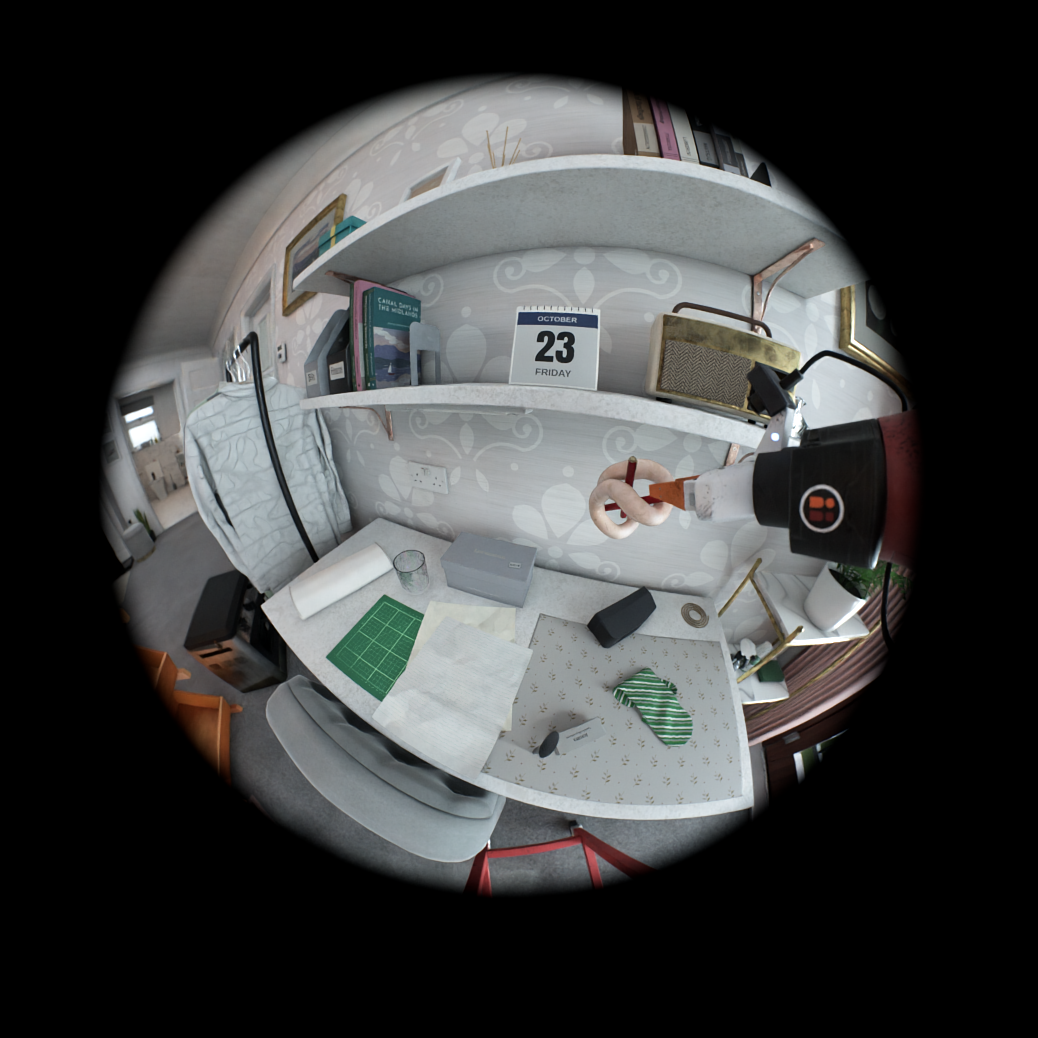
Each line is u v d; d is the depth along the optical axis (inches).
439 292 17.50
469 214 9.04
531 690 13.38
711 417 8.25
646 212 6.93
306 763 4.46
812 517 2.24
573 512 22.41
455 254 14.28
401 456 27.30
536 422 20.07
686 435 15.93
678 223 6.88
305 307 23.13
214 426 12.87
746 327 10.46
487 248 13.60
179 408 47.41
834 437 2.16
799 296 6.82
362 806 3.62
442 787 6.27
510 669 14.92
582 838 7.67
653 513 8.64
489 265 15.20
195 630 13.32
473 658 15.53
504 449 22.20
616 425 17.81
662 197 5.33
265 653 23.23
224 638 16.09
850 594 5.81
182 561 36.19
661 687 11.97
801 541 2.52
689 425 8.81
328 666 12.45
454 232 10.98
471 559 20.78
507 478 23.39
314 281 13.03
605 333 15.11
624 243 10.79
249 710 15.73
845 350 5.96
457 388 12.02
